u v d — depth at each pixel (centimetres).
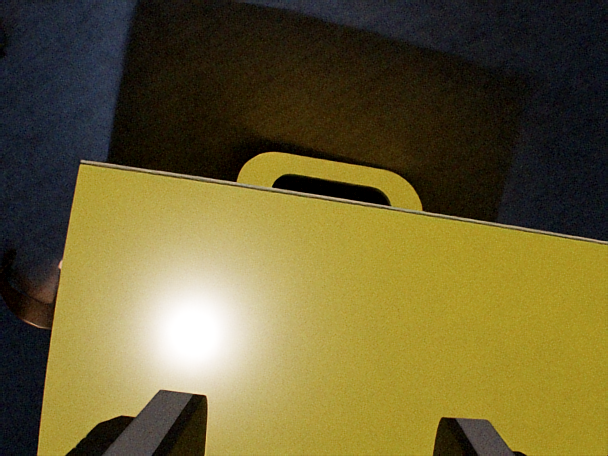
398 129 35.9
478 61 33.8
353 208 27.7
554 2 32.0
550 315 28.3
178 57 33.1
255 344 24.4
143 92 34.1
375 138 36.2
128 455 7.1
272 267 25.8
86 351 22.7
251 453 22.8
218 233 25.7
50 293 41.5
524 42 33.2
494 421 25.7
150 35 32.4
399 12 32.2
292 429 23.6
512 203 38.9
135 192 25.4
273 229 26.4
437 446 9.9
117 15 31.7
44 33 32.0
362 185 36.3
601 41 33.2
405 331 26.2
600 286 29.6
